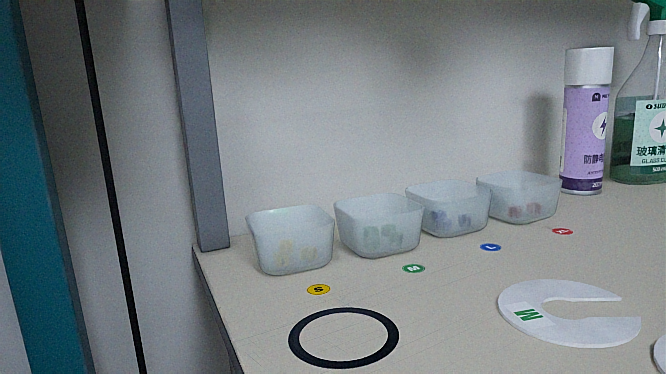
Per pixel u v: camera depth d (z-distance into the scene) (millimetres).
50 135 456
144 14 465
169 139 499
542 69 672
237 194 540
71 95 456
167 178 506
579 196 601
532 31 652
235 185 537
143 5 463
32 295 369
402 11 571
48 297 374
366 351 310
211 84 504
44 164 358
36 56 438
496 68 641
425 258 446
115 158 483
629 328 311
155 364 544
